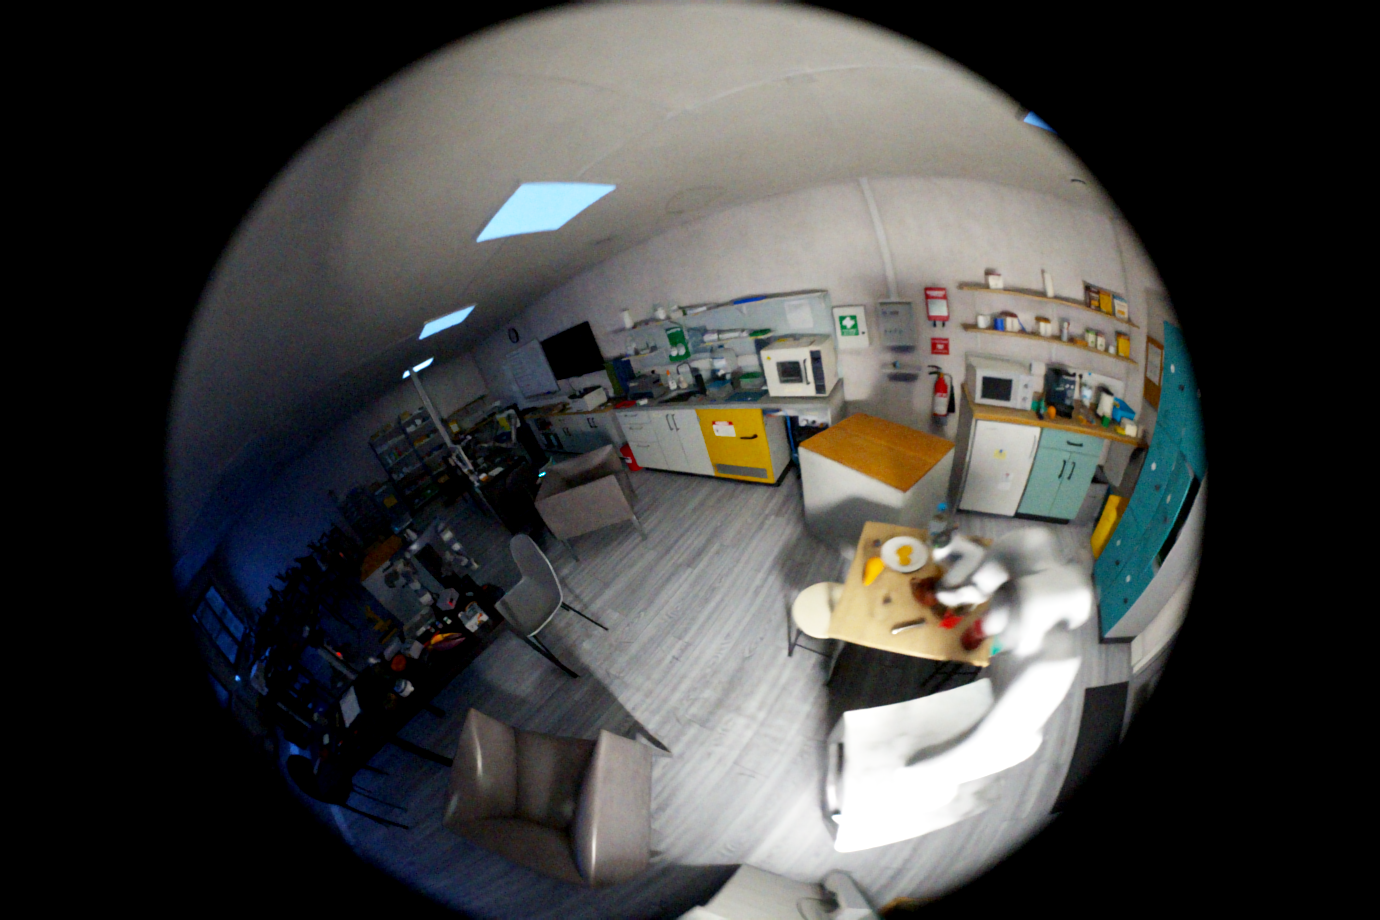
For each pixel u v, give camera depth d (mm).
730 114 569
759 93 410
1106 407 740
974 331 1356
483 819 453
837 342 2243
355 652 2010
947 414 1941
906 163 841
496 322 4192
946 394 1848
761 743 1109
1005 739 163
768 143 838
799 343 2083
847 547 1903
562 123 459
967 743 225
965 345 1611
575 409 4146
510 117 328
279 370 724
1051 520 1330
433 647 1126
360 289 823
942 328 1658
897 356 2018
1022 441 1275
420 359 3665
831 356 2144
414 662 1108
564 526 2482
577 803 556
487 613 1374
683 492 3222
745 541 2397
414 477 5399
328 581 2781
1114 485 854
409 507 5262
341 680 1528
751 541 2378
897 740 498
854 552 1851
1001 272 1080
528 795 673
